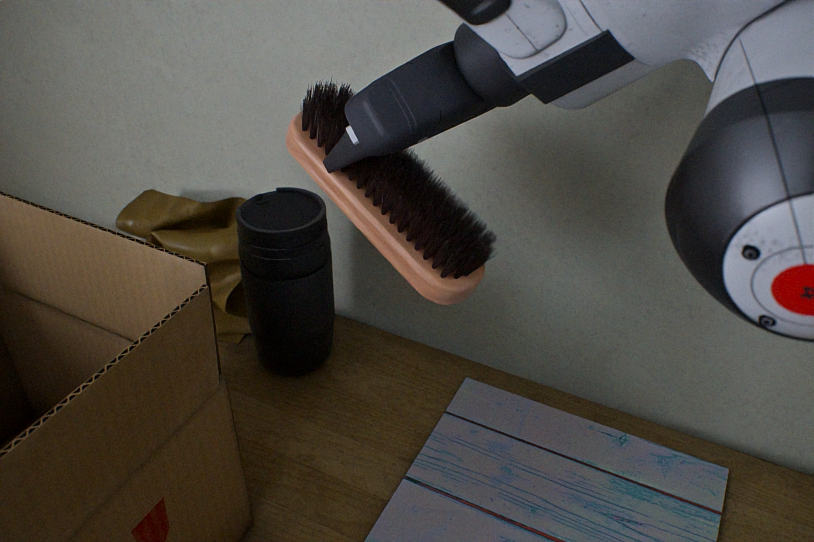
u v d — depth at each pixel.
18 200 0.460
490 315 0.673
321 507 0.553
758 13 0.271
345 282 0.739
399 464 0.588
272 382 0.663
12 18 0.758
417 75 0.349
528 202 0.589
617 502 0.557
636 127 0.514
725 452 0.603
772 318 0.239
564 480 0.574
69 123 0.807
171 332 0.377
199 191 0.767
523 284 0.636
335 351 0.698
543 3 0.284
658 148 0.515
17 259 0.492
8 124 0.863
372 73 0.591
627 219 0.556
